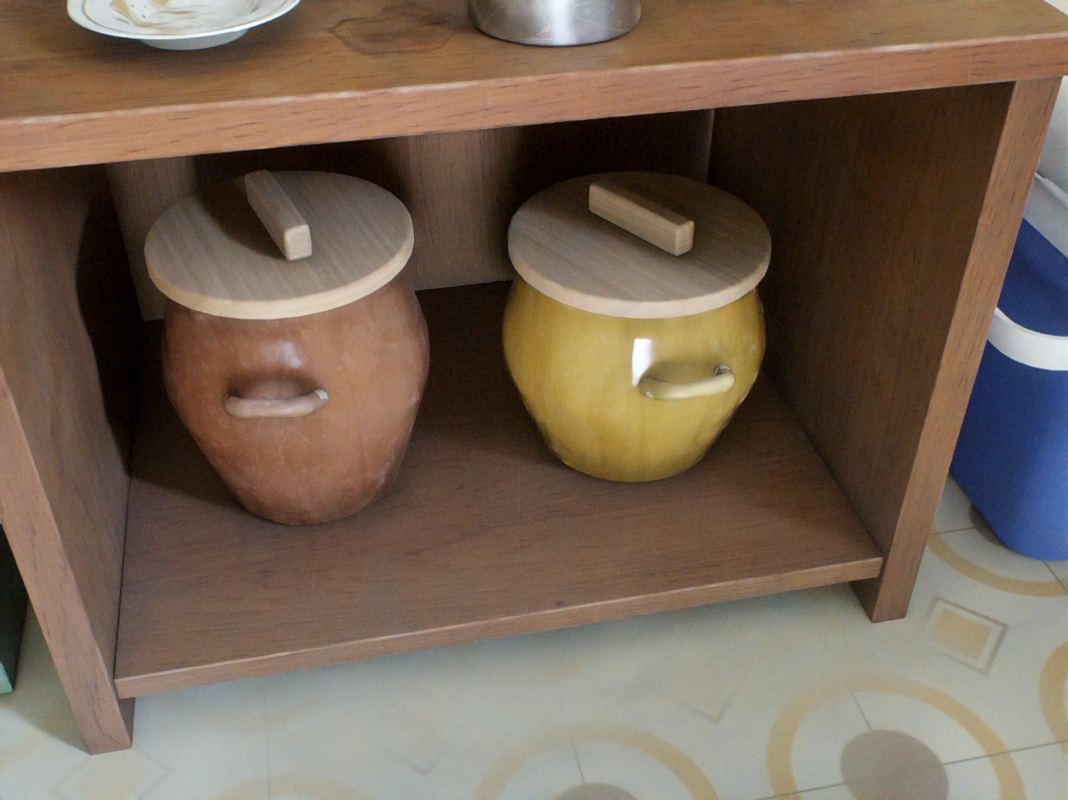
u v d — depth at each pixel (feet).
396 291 2.596
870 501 2.794
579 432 2.793
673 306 2.537
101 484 2.627
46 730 2.630
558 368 2.702
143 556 2.761
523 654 2.801
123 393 3.050
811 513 2.877
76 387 2.499
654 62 1.860
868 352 2.705
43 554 2.208
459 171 3.446
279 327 2.416
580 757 2.576
